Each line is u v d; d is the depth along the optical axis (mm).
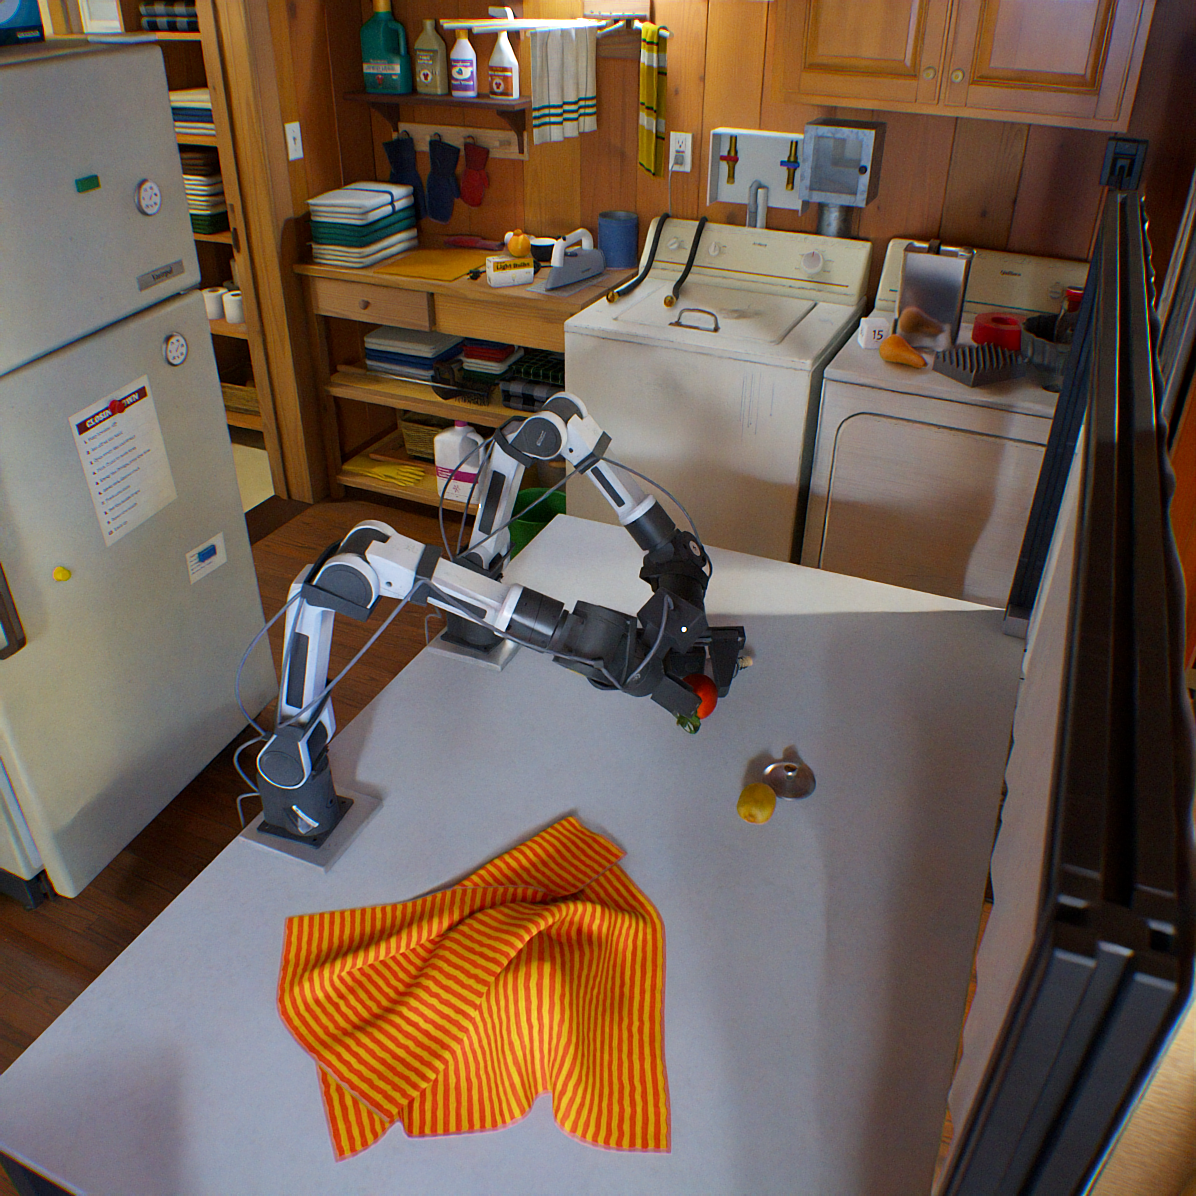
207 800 2566
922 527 2635
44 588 1908
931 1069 1045
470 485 3644
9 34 1873
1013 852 1057
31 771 1958
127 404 2017
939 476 2551
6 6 1851
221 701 2491
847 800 1377
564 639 1077
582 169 3444
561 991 1021
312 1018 1088
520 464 1479
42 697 1952
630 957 1160
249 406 4220
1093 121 2503
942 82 2605
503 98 3309
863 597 1798
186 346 2133
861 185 2950
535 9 3246
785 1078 1037
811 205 3188
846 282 2977
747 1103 1014
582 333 2825
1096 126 2506
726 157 3159
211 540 2342
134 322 1995
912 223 3087
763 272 3064
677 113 3222
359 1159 962
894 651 1664
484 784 1399
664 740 1478
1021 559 1672
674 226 3175
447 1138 981
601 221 3354
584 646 1074
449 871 1268
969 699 1560
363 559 1065
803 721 1515
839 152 3161
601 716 1522
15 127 1627
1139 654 471
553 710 1532
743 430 2769
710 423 2800
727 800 1376
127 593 2119
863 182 2943
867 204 2991
